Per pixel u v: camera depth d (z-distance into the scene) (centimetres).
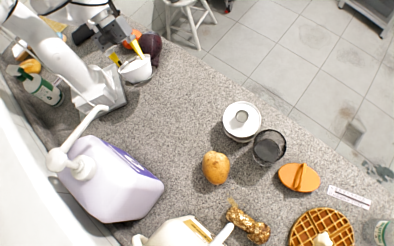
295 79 165.0
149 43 72.8
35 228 12.4
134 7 157.6
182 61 77.5
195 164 64.9
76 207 53.5
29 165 14.7
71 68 58.6
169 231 38.8
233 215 54.5
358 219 52.2
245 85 169.8
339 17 178.2
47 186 14.5
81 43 89.7
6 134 15.4
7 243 12.3
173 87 74.5
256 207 58.2
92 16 52.5
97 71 70.8
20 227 12.6
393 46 160.7
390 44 161.7
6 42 100.4
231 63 178.2
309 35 176.2
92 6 51.1
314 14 182.9
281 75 167.9
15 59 96.0
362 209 52.8
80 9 51.6
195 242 39.2
